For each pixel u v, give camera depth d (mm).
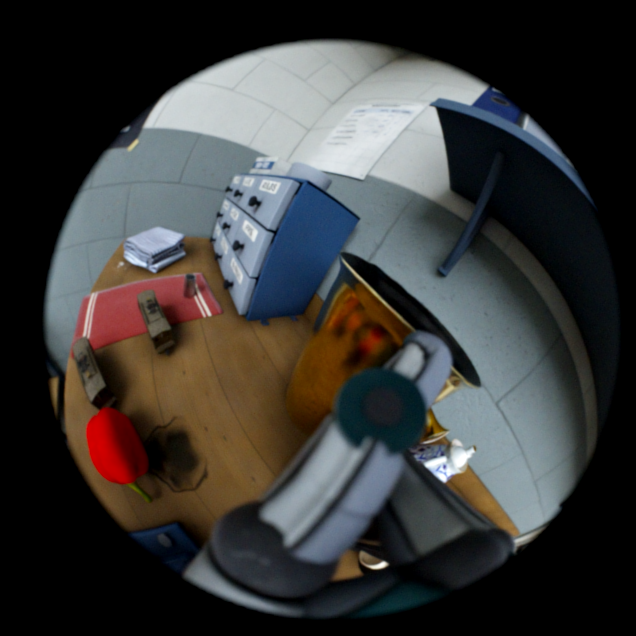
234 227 305
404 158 228
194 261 353
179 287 262
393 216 293
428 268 275
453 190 189
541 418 116
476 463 217
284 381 277
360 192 323
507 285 179
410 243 286
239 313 310
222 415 173
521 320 167
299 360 201
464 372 144
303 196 196
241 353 266
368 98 167
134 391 98
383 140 230
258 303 314
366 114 209
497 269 187
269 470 152
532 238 98
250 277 273
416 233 273
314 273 362
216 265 402
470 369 143
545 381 124
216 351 236
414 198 254
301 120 297
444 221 231
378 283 241
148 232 208
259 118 213
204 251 416
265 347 308
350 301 114
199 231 476
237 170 378
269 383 257
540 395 129
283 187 183
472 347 241
